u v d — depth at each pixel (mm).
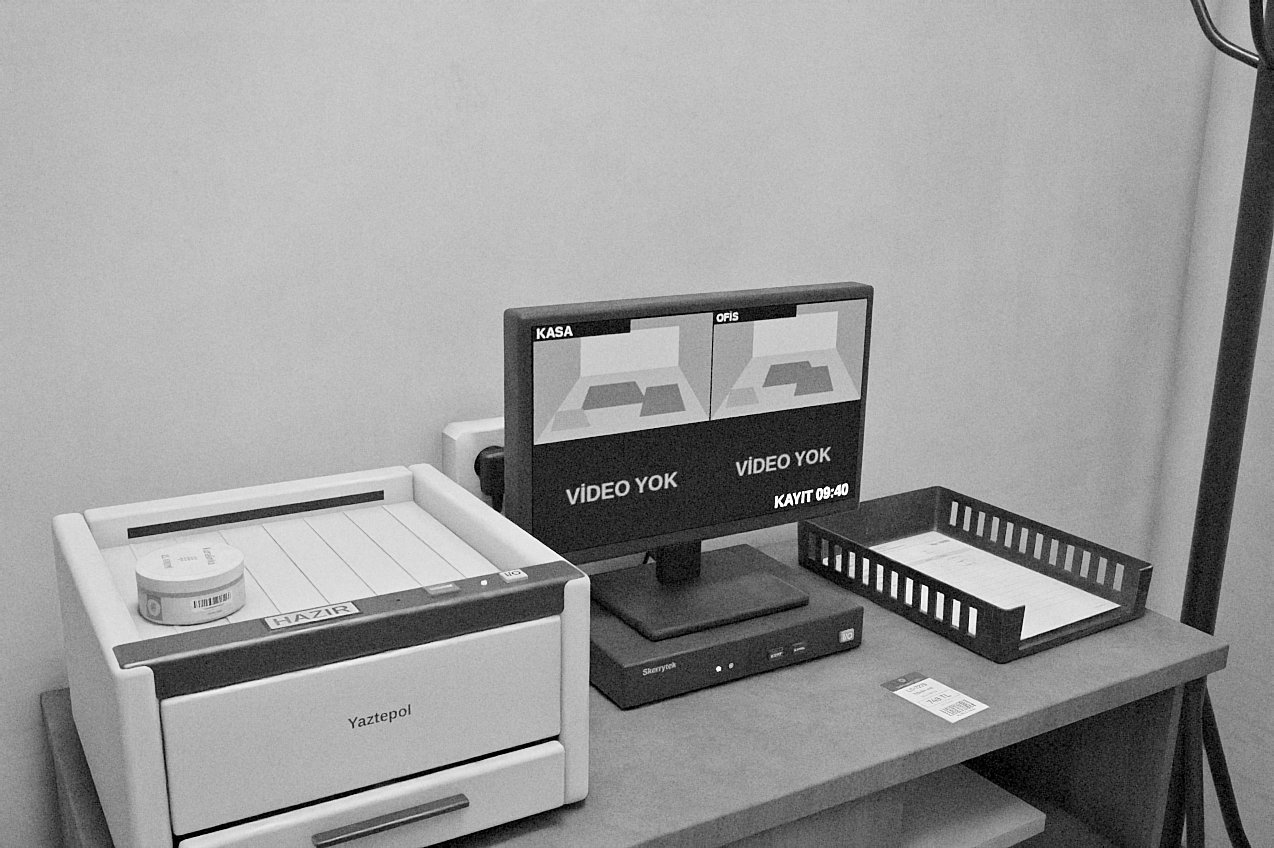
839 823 1159
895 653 1349
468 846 992
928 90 1627
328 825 911
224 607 967
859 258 1633
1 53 1080
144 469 1227
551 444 1200
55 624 1217
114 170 1149
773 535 1669
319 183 1250
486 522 1111
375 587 1037
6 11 1074
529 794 999
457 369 1376
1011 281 1789
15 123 1098
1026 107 1725
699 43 1436
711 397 1285
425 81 1281
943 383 1767
